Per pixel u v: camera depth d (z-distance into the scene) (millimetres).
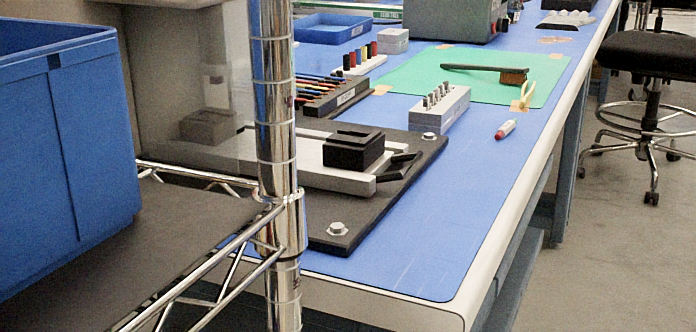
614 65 2609
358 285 506
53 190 308
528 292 2050
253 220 413
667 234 2404
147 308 297
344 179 626
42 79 292
